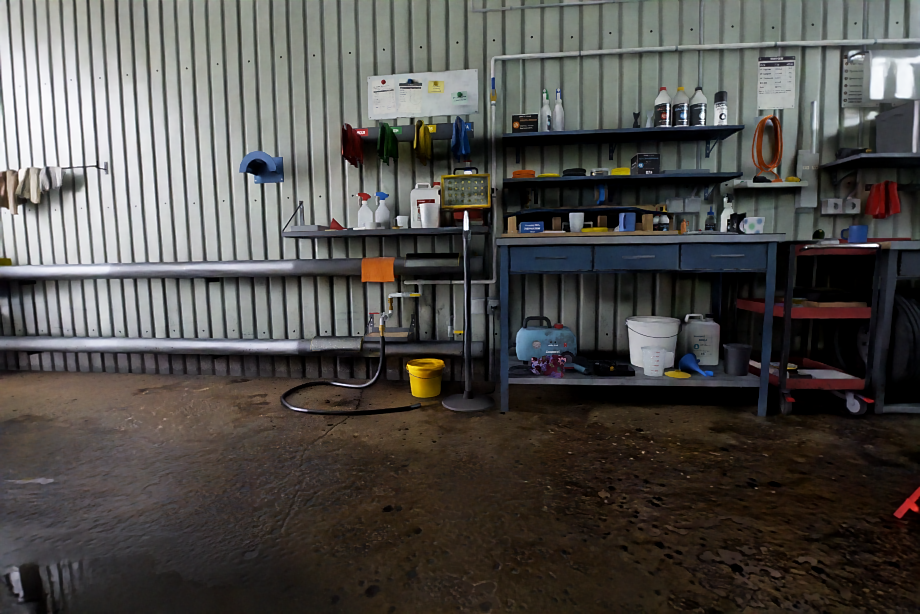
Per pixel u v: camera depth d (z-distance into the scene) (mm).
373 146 2787
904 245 1993
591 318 2743
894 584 1001
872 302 2031
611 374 2264
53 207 3111
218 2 2803
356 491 1507
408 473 1633
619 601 994
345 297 2918
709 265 2083
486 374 2871
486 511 1375
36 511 1372
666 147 2582
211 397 2586
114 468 1677
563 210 2394
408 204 2801
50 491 1497
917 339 2006
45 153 3086
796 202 2512
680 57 2528
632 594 1014
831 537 1190
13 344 3091
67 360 3237
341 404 2439
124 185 3023
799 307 2077
